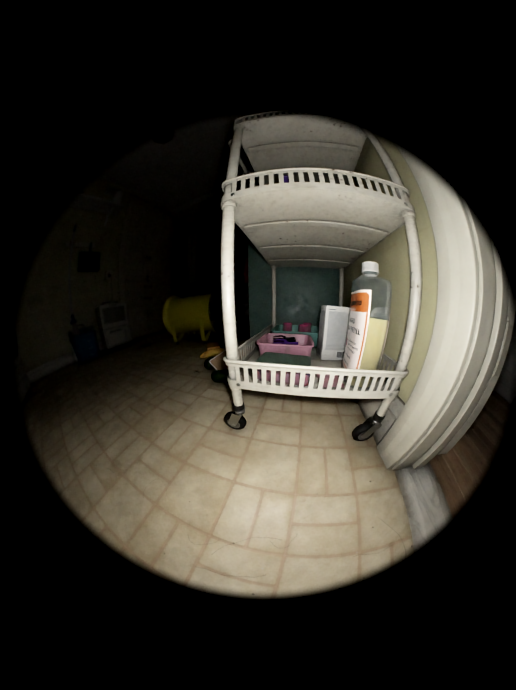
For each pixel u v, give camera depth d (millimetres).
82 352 555
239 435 262
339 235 206
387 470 137
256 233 232
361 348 177
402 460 122
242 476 173
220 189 978
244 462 201
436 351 100
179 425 271
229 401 374
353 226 154
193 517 91
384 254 203
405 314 177
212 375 452
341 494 126
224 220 133
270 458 210
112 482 87
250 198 118
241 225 195
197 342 1030
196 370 544
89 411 215
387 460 149
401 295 181
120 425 220
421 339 140
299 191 100
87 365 541
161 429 248
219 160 473
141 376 481
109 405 273
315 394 193
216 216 1657
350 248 254
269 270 549
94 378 403
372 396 173
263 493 145
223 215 131
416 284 107
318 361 313
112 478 94
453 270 51
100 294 757
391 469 136
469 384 56
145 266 1203
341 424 275
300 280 538
